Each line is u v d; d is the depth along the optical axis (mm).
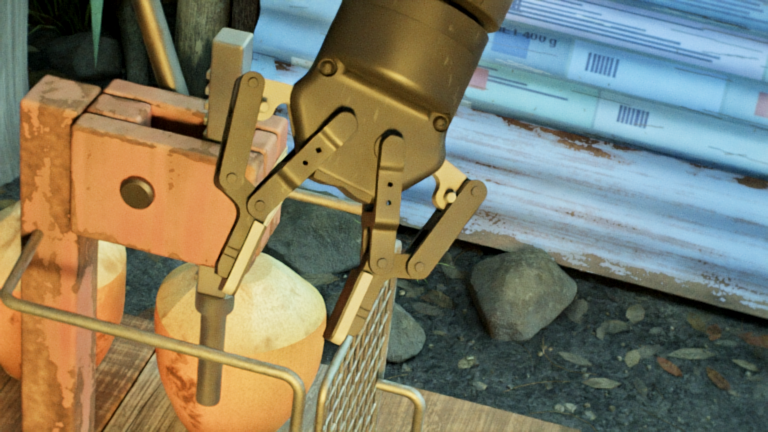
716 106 3109
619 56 3129
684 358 3091
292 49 3284
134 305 3055
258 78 851
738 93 3099
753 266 3165
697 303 3242
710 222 3175
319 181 868
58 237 1119
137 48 3765
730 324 3197
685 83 3116
